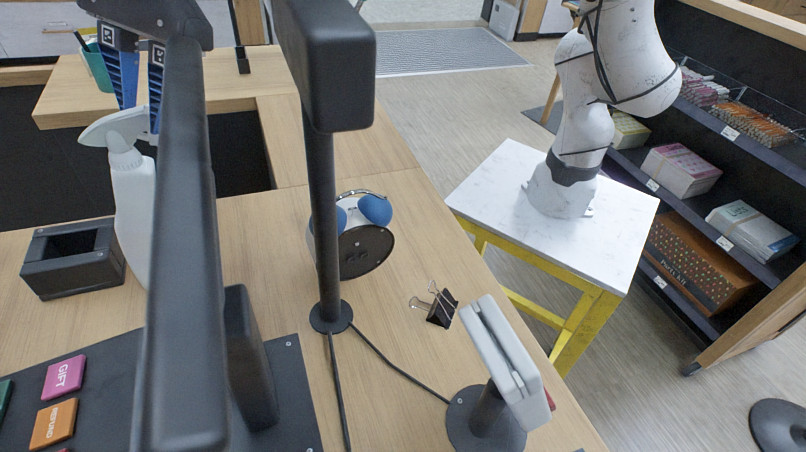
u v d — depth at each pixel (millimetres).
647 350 1681
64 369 452
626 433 1429
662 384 1577
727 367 1658
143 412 136
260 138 1117
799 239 1308
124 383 443
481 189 1037
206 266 186
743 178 1457
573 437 502
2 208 1275
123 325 554
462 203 990
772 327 1499
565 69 831
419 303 624
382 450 472
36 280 541
